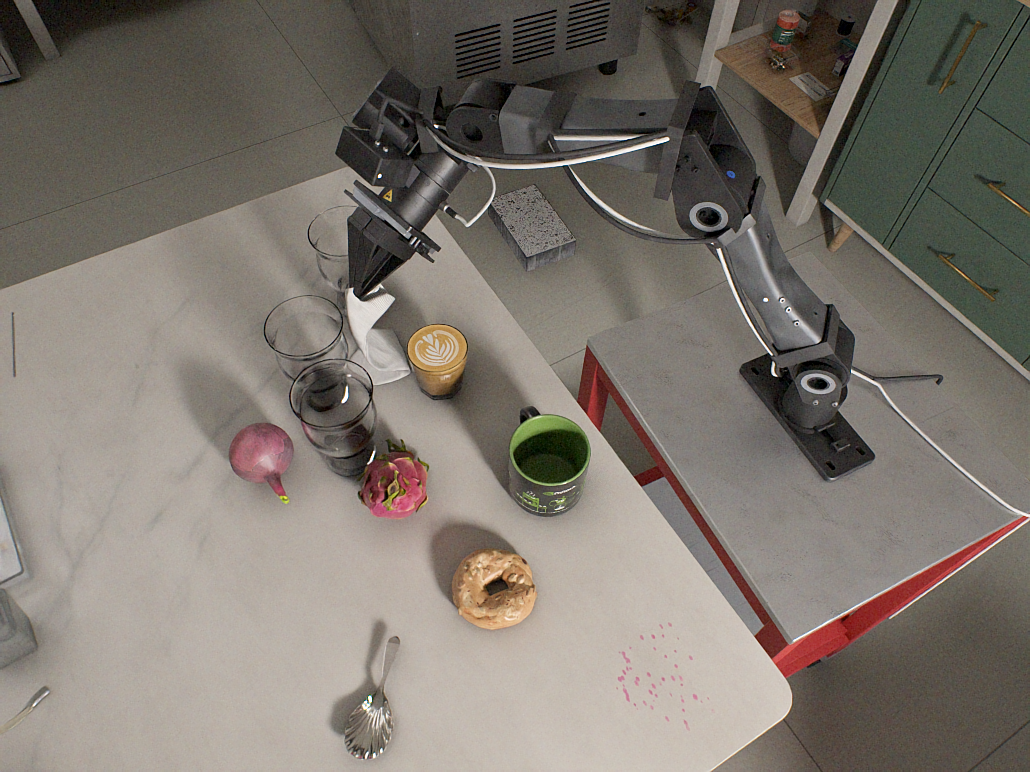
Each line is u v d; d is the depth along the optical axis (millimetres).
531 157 679
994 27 1505
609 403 1898
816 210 2302
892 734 1481
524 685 795
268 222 1167
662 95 2607
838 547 883
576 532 892
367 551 874
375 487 824
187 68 2641
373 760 753
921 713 1503
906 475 938
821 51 2251
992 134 1598
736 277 776
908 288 2132
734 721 779
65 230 2195
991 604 1629
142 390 991
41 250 2150
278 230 1158
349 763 751
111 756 750
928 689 1529
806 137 2333
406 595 846
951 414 990
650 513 907
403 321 1064
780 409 970
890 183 1870
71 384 994
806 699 1514
